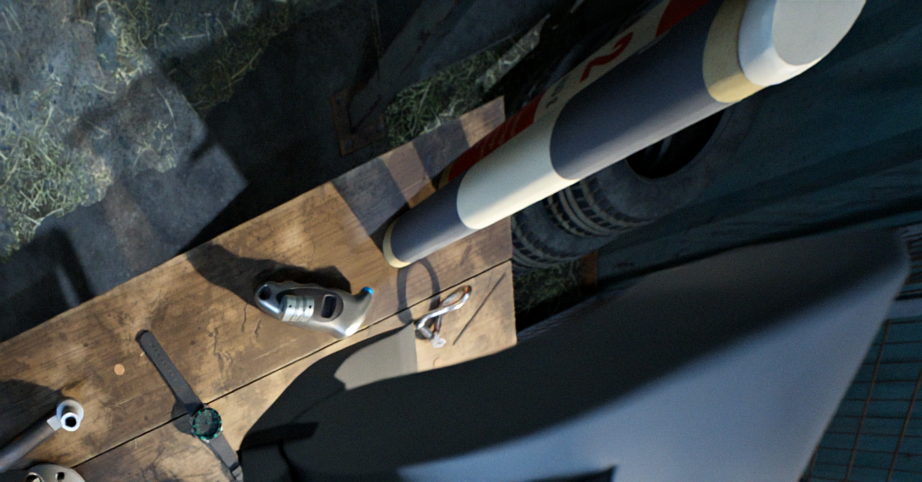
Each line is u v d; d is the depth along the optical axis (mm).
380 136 1055
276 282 354
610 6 971
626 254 1133
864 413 829
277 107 1014
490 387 59
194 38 954
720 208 946
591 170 217
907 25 671
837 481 934
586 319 61
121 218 1056
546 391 51
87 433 399
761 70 152
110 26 929
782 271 51
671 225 1033
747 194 904
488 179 258
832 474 937
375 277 381
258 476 73
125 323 369
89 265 1085
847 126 766
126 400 393
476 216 279
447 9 712
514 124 287
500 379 59
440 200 300
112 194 1036
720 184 940
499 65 1042
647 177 881
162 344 379
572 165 217
